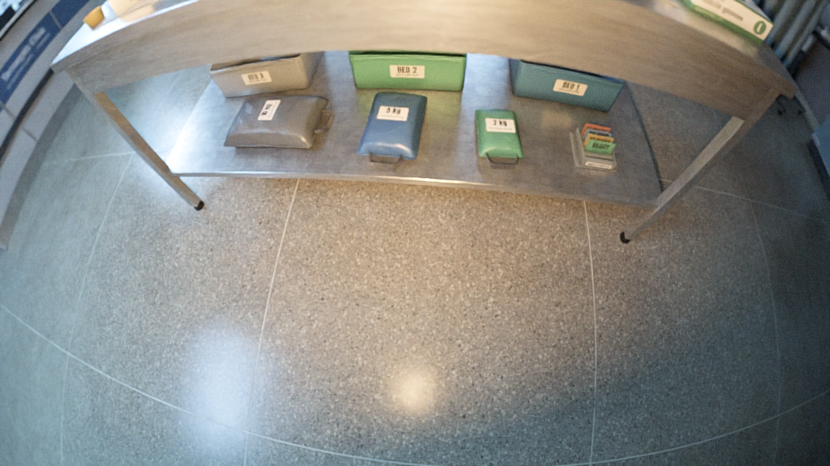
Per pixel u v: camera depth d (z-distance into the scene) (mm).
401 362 1025
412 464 897
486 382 993
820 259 1074
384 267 1149
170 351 1028
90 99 623
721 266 1105
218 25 492
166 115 1522
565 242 1169
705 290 1069
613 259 1138
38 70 1227
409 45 547
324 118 1070
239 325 1073
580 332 1041
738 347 960
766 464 716
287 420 950
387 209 1235
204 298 1111
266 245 1190
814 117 1502
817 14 629
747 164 1331
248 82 1081
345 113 1075
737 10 349
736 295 1049
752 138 1419
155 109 1556
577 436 905
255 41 537
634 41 449
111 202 1307
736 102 478
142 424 907
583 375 984
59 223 1279
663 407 911
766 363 911
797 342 917
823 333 901
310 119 993
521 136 1023
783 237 1145
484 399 972
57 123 1608
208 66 1670
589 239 1172
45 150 1538
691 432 857
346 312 1090
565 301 1085
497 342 1041
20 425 780
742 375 911
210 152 1039
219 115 1111
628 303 1070
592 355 1008
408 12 483
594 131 944
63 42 1383
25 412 822
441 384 995
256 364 1021
